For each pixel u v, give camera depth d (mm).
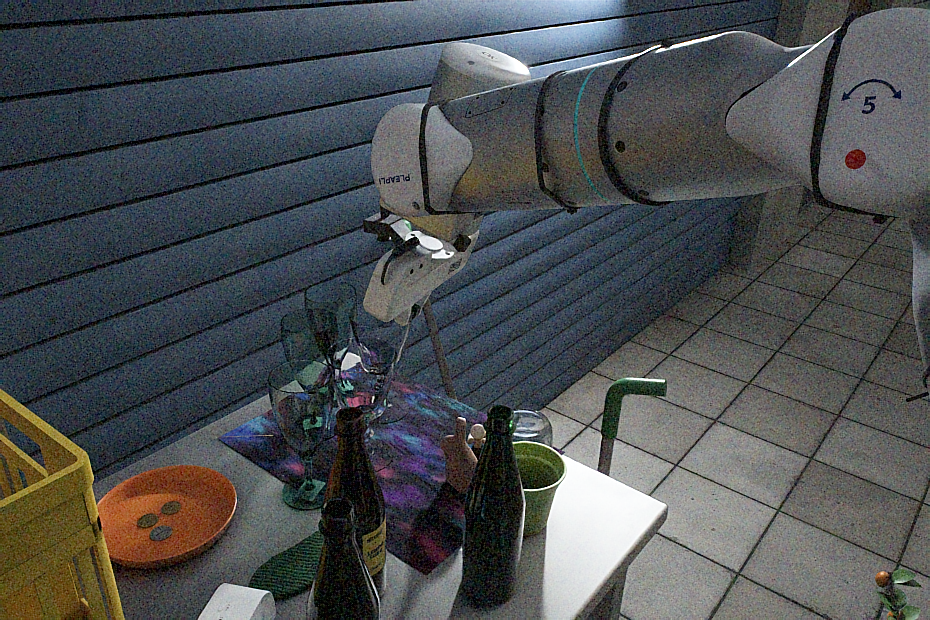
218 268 1290
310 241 1439
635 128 488
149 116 1107
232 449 1058
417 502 969
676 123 466
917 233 451
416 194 647
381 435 1094
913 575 1154
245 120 1255
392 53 1456
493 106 593
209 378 1349
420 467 1032
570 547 907
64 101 1010
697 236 3148
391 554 889
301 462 1034
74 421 1165
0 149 965
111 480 992
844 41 380
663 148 478
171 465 1023
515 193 596
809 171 395
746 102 426
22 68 956
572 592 846
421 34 1501
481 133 594
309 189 1395
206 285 1283
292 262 1418
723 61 447
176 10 1093
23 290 1051
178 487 978
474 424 1125
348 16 1342
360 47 1388
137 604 814
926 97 353
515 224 1996
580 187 548
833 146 385
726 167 458
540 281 2200
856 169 377
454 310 1892
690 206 2977
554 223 2159
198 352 1309
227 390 1387
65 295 1092
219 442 1071
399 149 653
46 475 698
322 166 1403
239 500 965
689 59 467
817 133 387
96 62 1025
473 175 611
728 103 439
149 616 801
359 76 1404
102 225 1104
